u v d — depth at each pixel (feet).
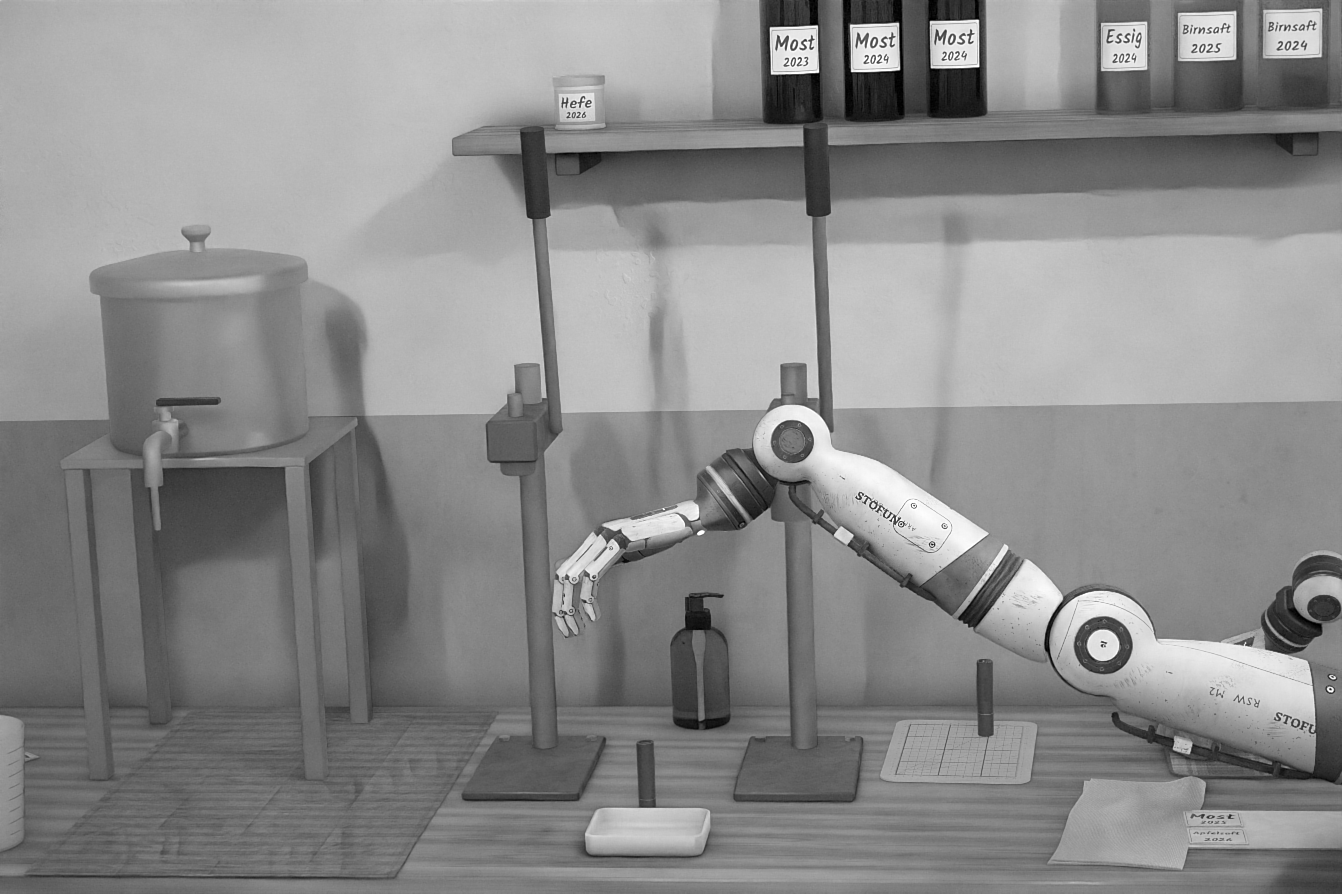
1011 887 8.899
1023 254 10.573
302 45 10.758
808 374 10.774
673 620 11.049
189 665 11.348
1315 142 9.768
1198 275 10.506
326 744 10.297
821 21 10.488
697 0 10.530
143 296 9.924
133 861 9.402
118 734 10.982
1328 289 10.456
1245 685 7.049
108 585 11.321
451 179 10.793
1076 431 10.688
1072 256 10.551
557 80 10.248
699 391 10.843
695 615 10.700
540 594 10.320
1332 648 10.736
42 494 11.276
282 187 10.885
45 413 11.202
